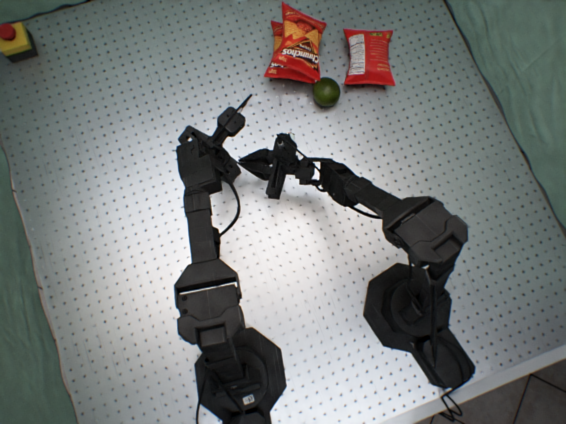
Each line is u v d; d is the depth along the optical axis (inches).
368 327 41.89
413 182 45.11
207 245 28.68
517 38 41.41
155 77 46.61
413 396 40.71
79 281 41.89
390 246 43.62
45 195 43.53
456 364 39.38
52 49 46.88
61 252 42.41
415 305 34.71
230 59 47.35
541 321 42.57
